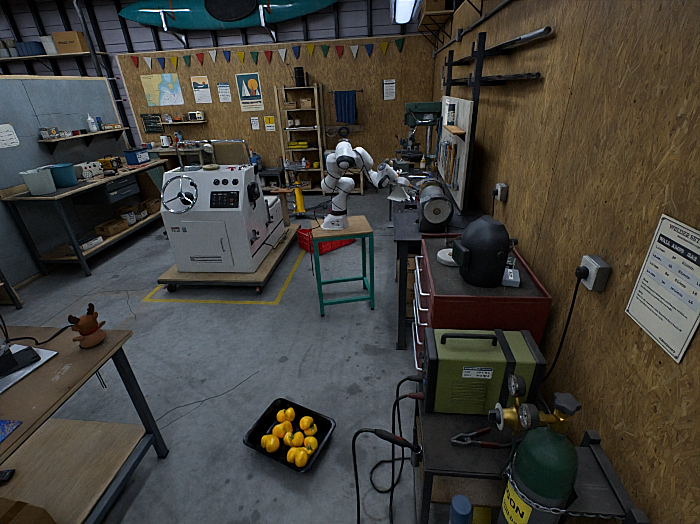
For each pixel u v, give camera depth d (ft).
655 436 2.873
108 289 11.461
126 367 5.129
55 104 13.000
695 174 2.517
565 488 2.737
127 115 21.190
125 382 5.211
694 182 2.525
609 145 3.524
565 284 4.394
